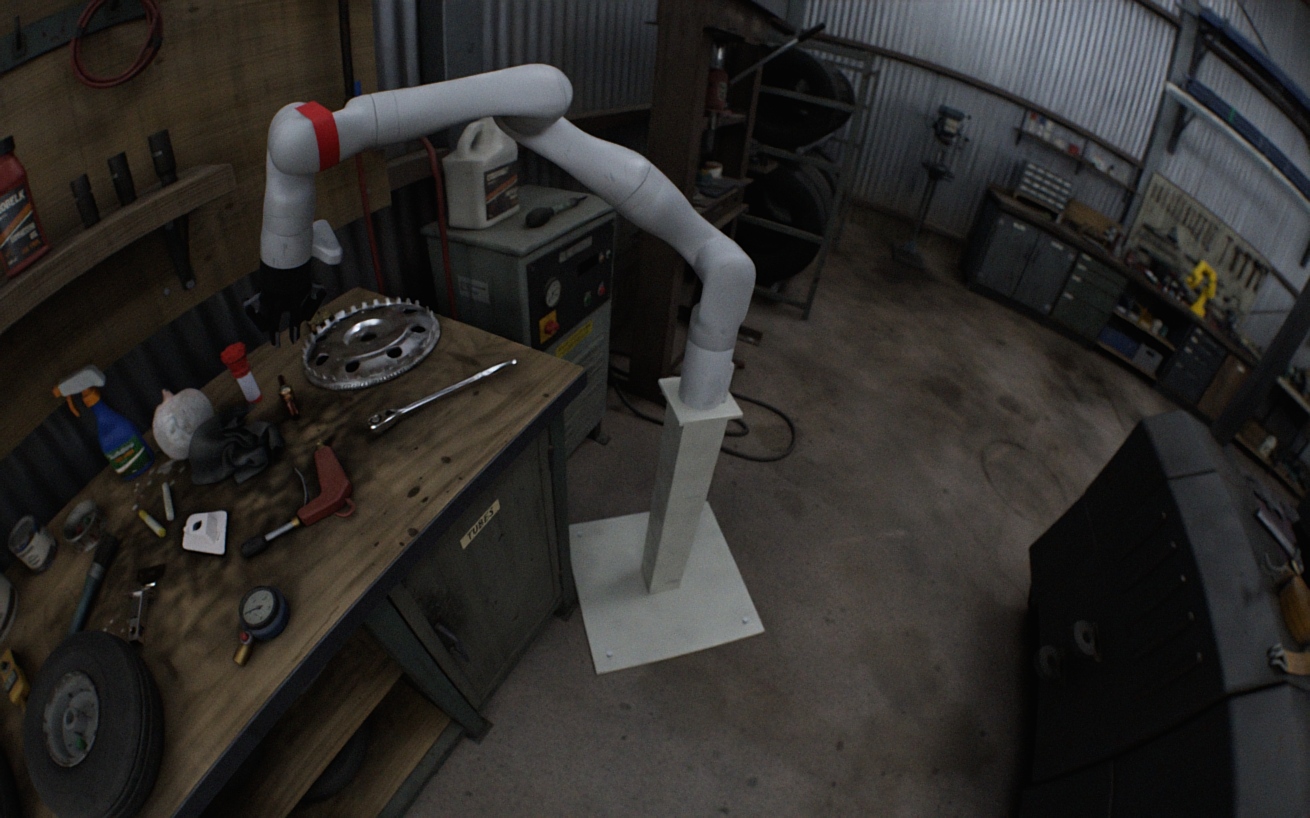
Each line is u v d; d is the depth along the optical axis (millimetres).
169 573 473
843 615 1447
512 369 830
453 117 485
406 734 972
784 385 2318
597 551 1579
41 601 370
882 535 1688
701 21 1095
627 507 1733
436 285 1267
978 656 1308
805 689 1267
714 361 881
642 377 2100
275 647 440
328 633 467
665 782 1072
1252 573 397
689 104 1291
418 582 664
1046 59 2419
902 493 1847
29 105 221
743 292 786
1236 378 2175
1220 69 1173
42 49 186
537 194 1365
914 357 2648
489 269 1134
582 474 1832
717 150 2000
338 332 843
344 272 1133
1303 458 2006
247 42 518
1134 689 569
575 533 1625
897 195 4094
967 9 2547
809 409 2199
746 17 1311
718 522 1707
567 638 1364
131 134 421
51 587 393
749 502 1780
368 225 953
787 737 1162
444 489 633
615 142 2016
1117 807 446
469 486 644
